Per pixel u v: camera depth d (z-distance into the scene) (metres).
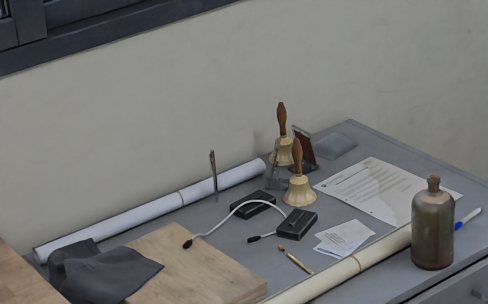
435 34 2.966
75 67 2.290
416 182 2.505
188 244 2.251
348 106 2.848
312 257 2.252
